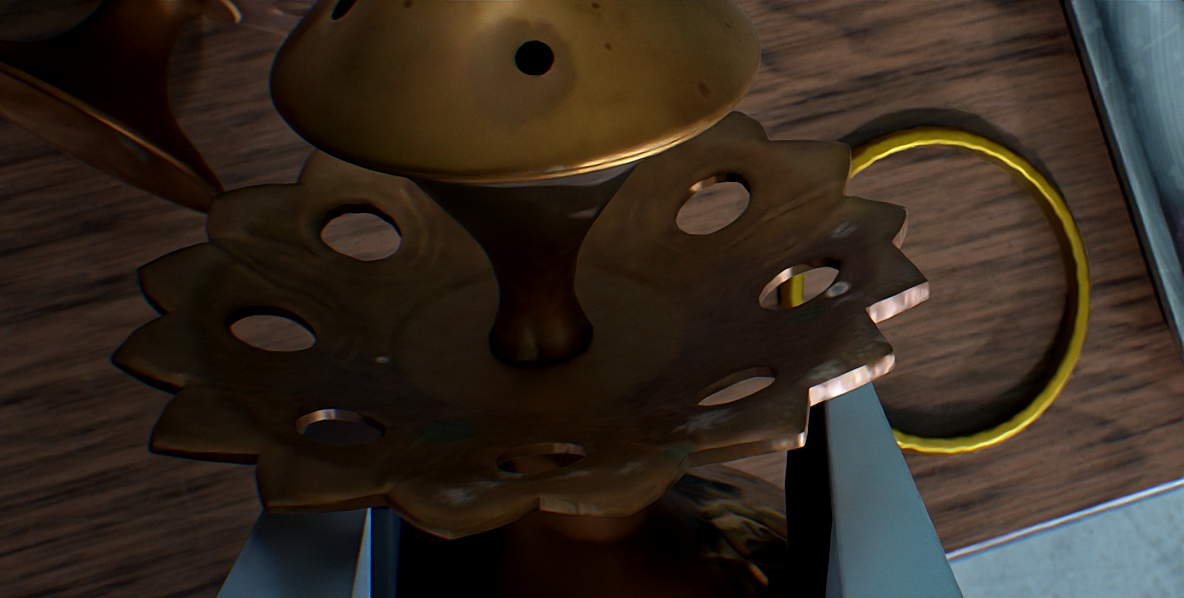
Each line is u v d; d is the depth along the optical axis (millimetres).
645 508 275
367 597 254
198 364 255
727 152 289
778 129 587
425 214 284
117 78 489
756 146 288
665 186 288
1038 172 601
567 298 265
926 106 599
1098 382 608
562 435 251
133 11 498
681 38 246
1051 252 607
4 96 515
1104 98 599
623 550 271
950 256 598
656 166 290
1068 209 604
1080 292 602
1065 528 1403
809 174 283
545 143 237
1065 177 609
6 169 531
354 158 239
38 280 531
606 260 281
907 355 593
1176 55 619
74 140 523
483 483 240
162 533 535
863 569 248
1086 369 607
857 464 264
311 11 253
